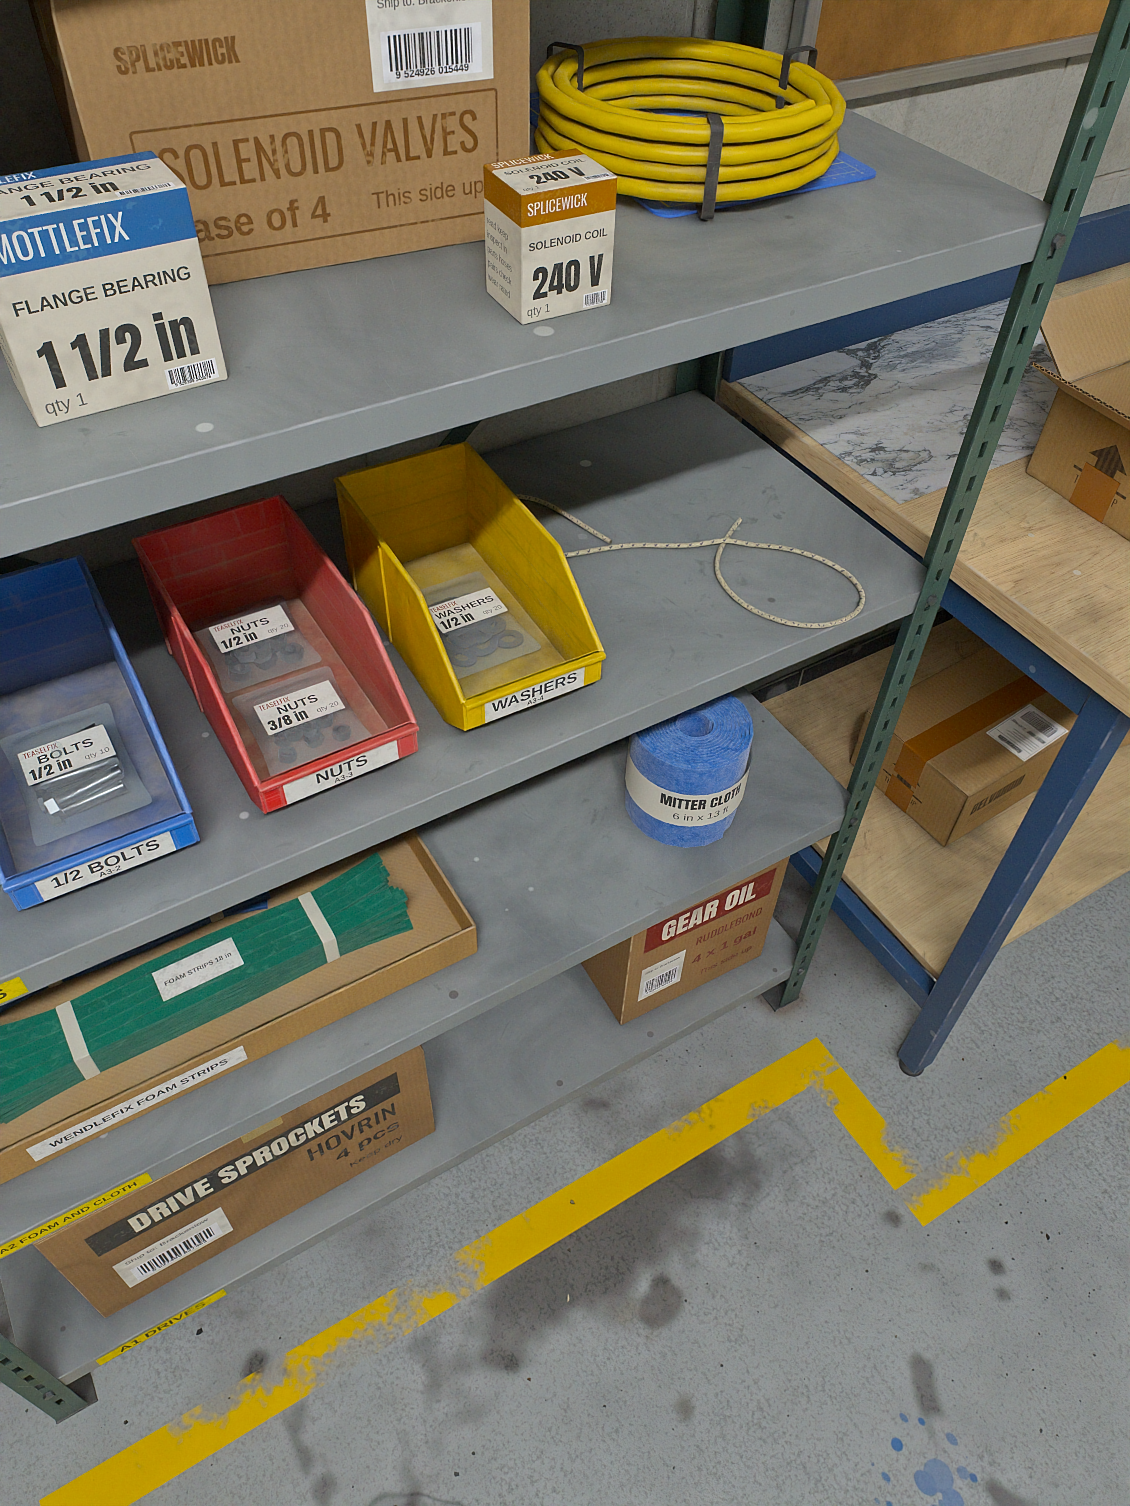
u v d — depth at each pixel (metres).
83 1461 1.359
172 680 1.042
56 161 0.903
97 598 0.924
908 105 1.328
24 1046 1.138
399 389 0.682
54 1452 1.364
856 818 1.457
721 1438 1.394
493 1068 1.597
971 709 1.803
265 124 0.713
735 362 1.424
